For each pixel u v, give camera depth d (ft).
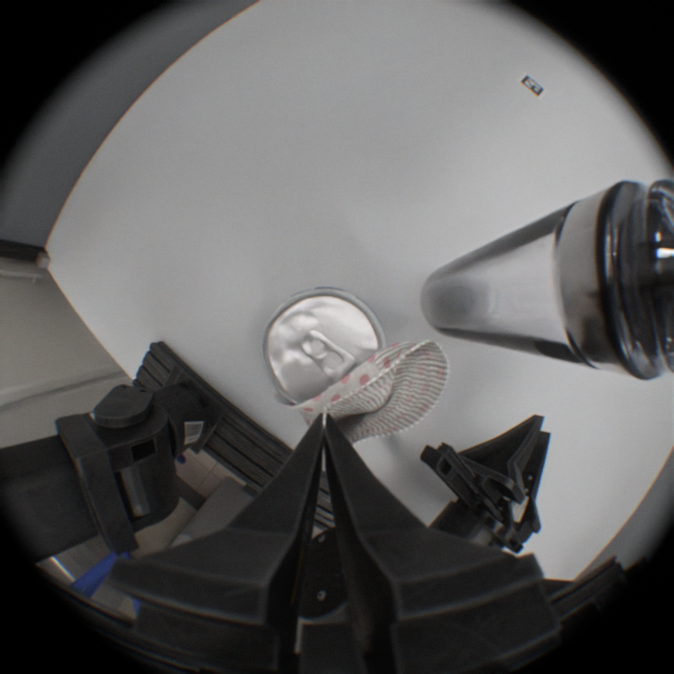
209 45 0.685
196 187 0.769
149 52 0.549
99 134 0.691
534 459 0.555
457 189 0.761
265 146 0.754
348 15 0.665
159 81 0.706
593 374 0.815
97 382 2.159
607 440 0.846
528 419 0.578
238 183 0.768
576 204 0.202
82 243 0.788
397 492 0.865
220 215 0.780
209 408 0.753
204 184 0.768
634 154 0.689
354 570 0.166
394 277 0.794
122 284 0.804
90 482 0.264
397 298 0.800
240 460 0.789
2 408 0.983
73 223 0.778
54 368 1.573
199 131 0.744
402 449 0.848
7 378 1.050
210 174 0.764
